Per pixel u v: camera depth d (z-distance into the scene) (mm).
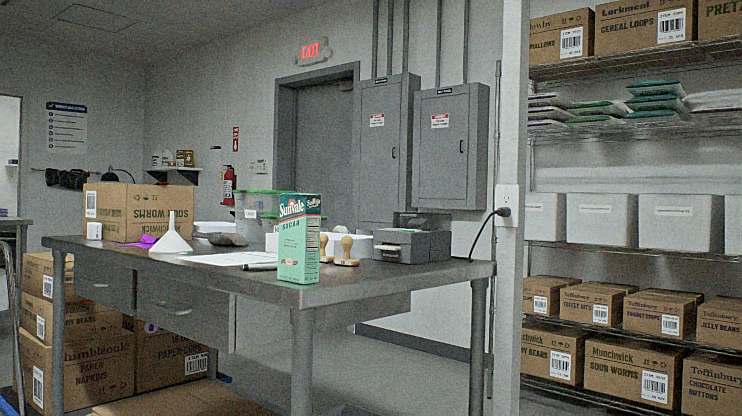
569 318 2611
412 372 3316
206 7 4684
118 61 6552
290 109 5022
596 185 2985
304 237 1021
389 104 3828
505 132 1463
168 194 1907
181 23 5138
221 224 2135
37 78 5901
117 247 1635
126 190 1788
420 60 3829
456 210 3610
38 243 5952
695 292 2610
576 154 3063
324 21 4520
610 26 2535
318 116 4865
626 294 2647
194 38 5625
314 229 1035
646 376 2434
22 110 5804
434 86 3743
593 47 2665
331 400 2820
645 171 2813
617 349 2524
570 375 2674
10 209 7963
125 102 6629
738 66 2535
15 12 4895
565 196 2736
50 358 2110
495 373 1475
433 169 3562
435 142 3553
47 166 6001
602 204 2507
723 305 2273
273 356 3575
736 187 2537
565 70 2836
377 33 4036
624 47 2494
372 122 3936
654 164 2784
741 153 2524
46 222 6007
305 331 1019
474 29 3529
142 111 6791
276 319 1266
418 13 3845
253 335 1218
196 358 2612
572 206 2603
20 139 5831
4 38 5656
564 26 2685
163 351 2483
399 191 3758
